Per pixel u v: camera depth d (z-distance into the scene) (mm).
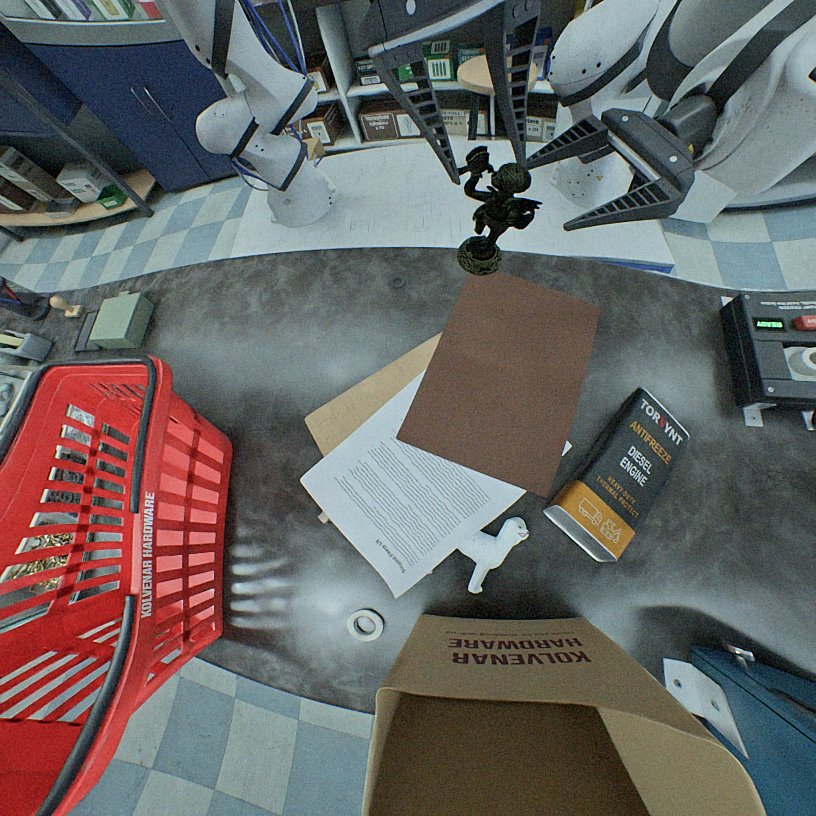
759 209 1444
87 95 1490
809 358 405
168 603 344
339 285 611
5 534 362
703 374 472
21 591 534
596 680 216
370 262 616
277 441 549
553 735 312
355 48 1405
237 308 634
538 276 563
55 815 241
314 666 441
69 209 2167
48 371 399
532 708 360
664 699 197
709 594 379
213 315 640
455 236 788
